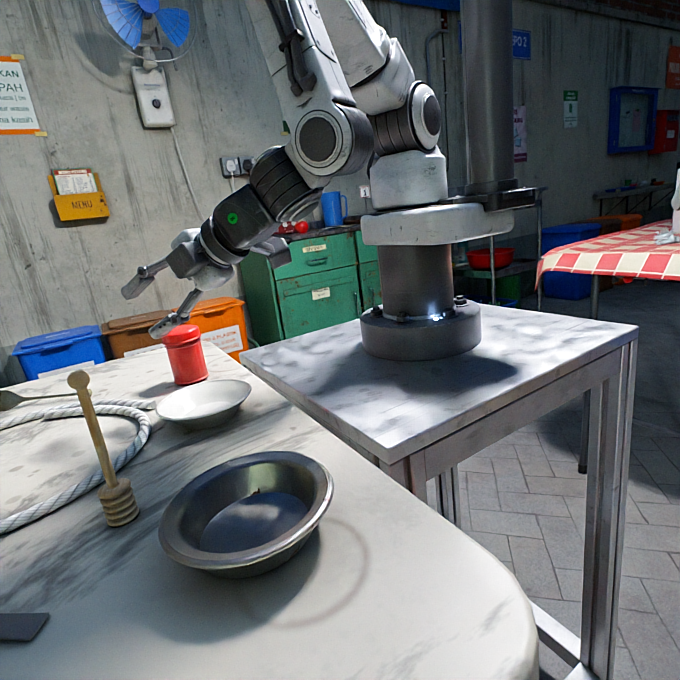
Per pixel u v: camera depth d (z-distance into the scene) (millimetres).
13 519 296
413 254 532
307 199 335
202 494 274
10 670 198
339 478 309
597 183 4140
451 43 2930
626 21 3924
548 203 3797
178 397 452
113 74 1959
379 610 204
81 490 325
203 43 2130
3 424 470
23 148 1838
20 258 1900
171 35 1758
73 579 248
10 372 1955
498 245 3548
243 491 291
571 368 487
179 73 2098
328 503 242
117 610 223
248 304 2462
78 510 311
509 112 456
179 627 209
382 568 228
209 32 2136
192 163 2202
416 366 522
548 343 541
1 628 214
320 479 265
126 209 2083
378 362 552
